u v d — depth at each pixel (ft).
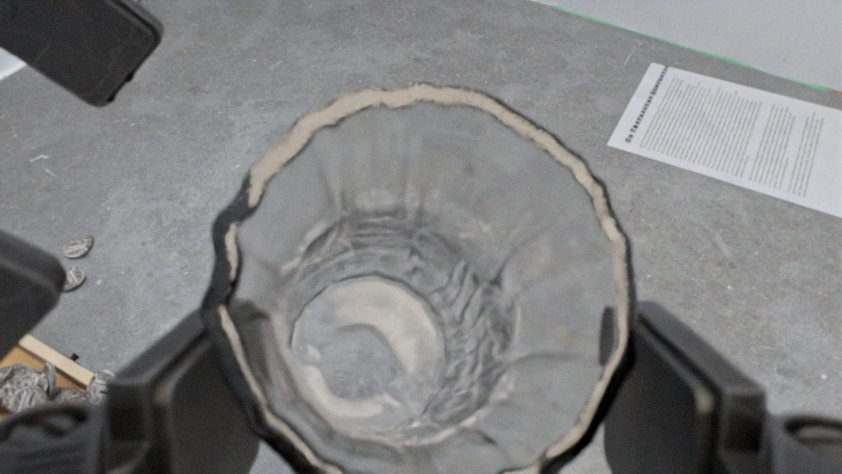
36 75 2.350
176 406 0.256
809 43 1.996
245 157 1.991
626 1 2.280
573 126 2.006
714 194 1.786
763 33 2.065
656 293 1.579
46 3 0.502
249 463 0.359
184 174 1.955
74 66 0.539
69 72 0.542
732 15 2.092
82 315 1.627
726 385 0.239
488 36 2.362
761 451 0.241
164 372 0.261
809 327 1.494
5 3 0.498
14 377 1.394
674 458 0.266
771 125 1.958
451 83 2.186
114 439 0.247
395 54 2.317
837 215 1.710
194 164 1.982
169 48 2.422
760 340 1.479
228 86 2.242
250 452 0.361
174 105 2.186
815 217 1.712
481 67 2.237
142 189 1.921
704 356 0.268
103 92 0.558
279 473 1.334
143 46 0.536
